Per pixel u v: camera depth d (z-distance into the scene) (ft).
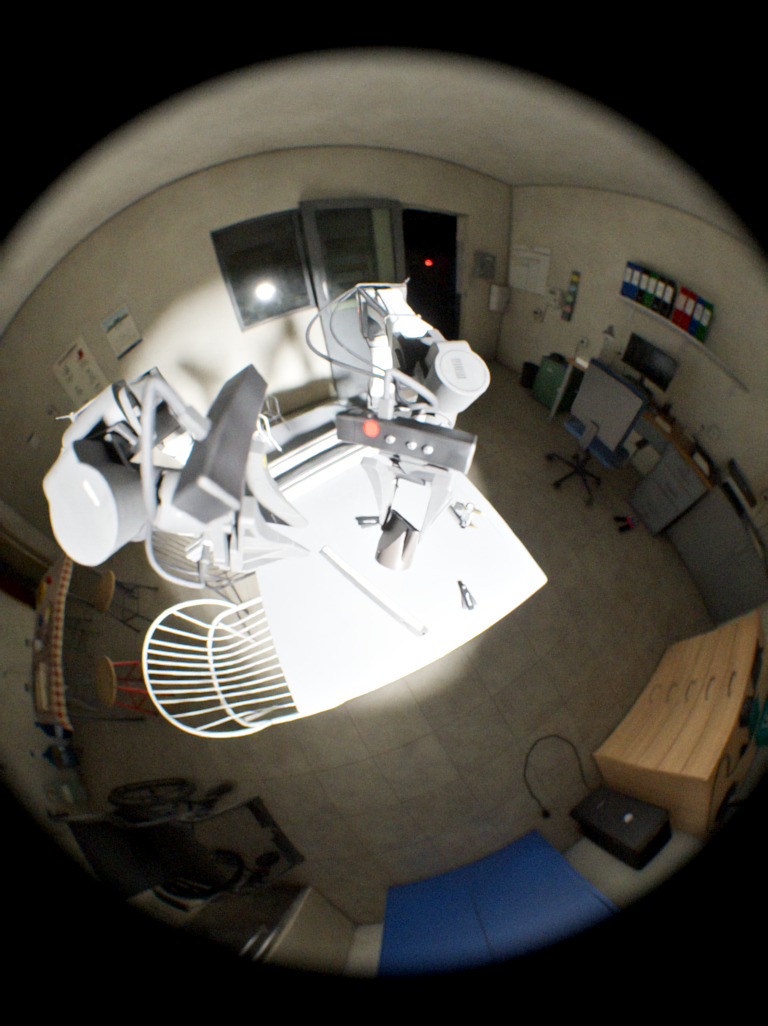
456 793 1.872
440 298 15.864
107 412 0.295
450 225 17.900
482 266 5.115
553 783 1.529
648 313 2.081
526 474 5.240
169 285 2.539
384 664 1.382
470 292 6.185
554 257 3.522
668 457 2.784
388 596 1.649
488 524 1.896
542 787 1.550
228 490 0.305
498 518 1.918
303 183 1.773
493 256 4.770
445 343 0.629
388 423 0.611
